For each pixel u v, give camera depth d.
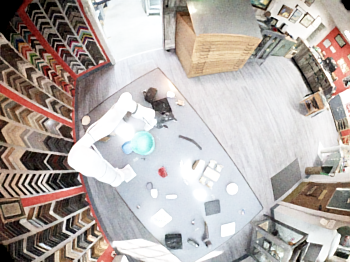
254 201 1.038
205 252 0.904
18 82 0.445
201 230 0.955
